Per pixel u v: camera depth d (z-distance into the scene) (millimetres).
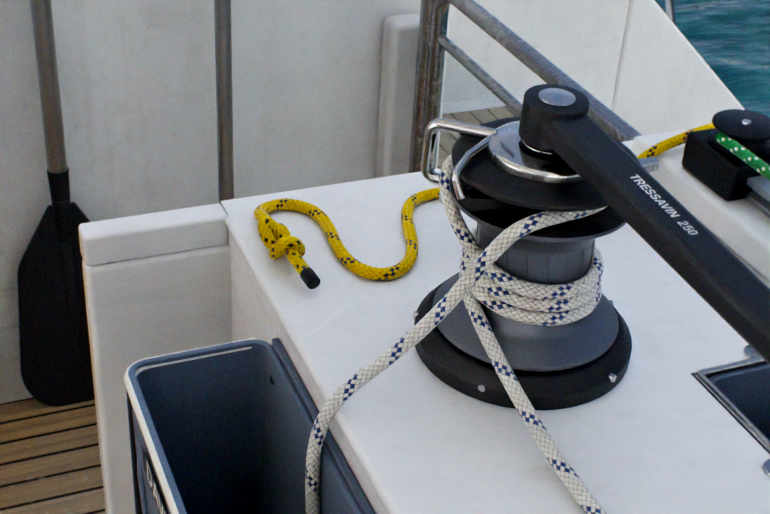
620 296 938
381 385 830
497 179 767
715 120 1021
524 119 776
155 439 823
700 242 655
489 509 733
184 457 954
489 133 804
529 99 772
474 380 817
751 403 889
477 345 823
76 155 1837
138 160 1881
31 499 1835
